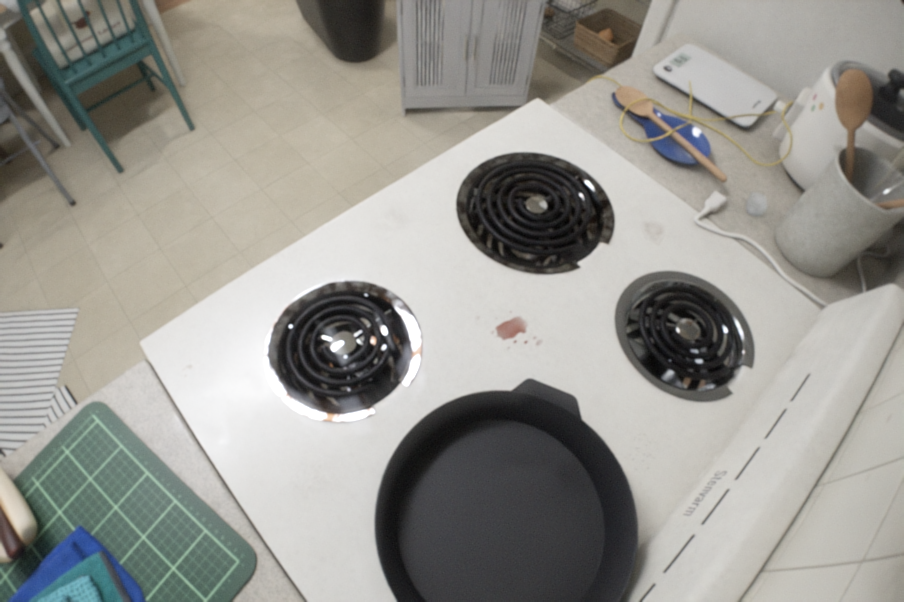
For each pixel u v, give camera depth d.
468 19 1.778
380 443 0.544
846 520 0.338
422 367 0.590
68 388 1.487
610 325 0.629
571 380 0.590
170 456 0.526
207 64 2.334
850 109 0.546
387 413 0.561
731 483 0.472
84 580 0.425
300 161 2.007
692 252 0.694
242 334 0.603
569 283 0.658
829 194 0.593
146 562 0.467
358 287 0.641
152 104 2.177
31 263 1.719
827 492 0.398
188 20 2.548
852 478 0.378
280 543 0.489
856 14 0.734
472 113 2.193
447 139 2.102
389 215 0.704
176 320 0.608
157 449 0.528
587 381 0.590
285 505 0.507
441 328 0.617
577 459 0.523
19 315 1.604
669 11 1.030
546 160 0.771
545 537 0.483
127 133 2.076
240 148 2.036
